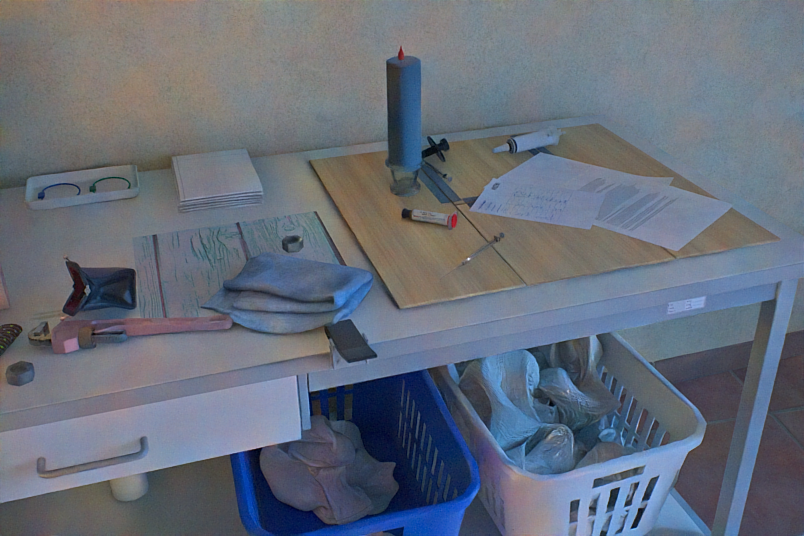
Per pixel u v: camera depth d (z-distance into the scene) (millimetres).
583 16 1885
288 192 1606
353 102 1812
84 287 1227
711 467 2187
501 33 1844
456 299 1258
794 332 2565
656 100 2044
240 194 1539
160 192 1614
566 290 1276
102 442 1122
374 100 1824
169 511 1801
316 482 1794
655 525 1749
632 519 1665
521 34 1859
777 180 2276
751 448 1568
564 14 1869
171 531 1752
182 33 1642
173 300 1264
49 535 1747
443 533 1493
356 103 1815
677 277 1306
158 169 1748
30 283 1316
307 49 1730
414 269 1312
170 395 1098
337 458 1783
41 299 1273
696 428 1600
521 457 1601
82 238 1449
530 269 1307
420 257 1346
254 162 1740
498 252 1358
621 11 1908
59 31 1574
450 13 1788
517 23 1845
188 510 1803
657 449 1548
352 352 1082
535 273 1296
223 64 1693
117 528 1761
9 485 1108
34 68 1590
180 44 1650
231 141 1769
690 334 2440
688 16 1966
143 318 1187
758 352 1479
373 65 1788
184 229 1474
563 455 1643
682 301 1353
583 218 1458
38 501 1832
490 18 1821
